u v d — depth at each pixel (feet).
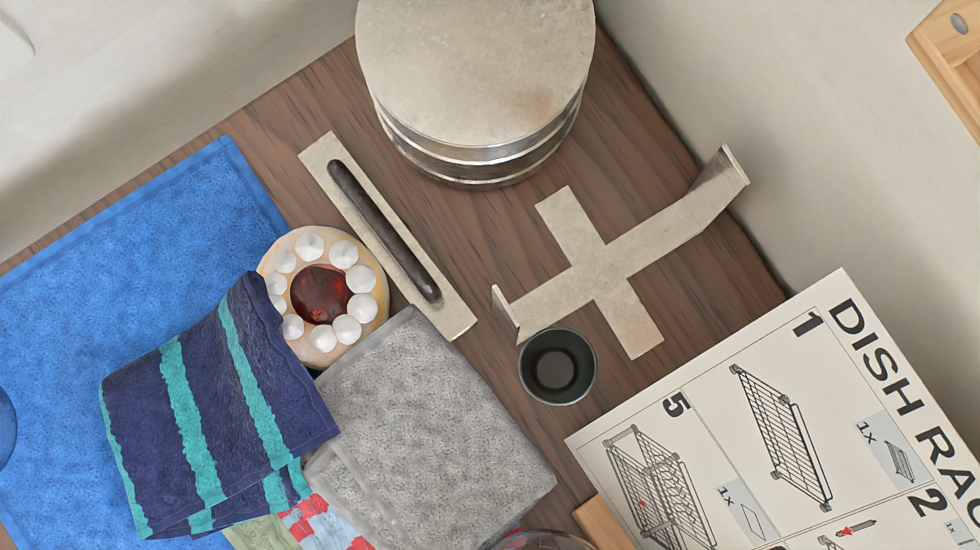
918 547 2.455
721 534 2.859
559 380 3.187
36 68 2.876
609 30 3.344
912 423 2.337
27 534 3.159
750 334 2.534
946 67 1.713
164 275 3.218
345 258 3.085
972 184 2.009
